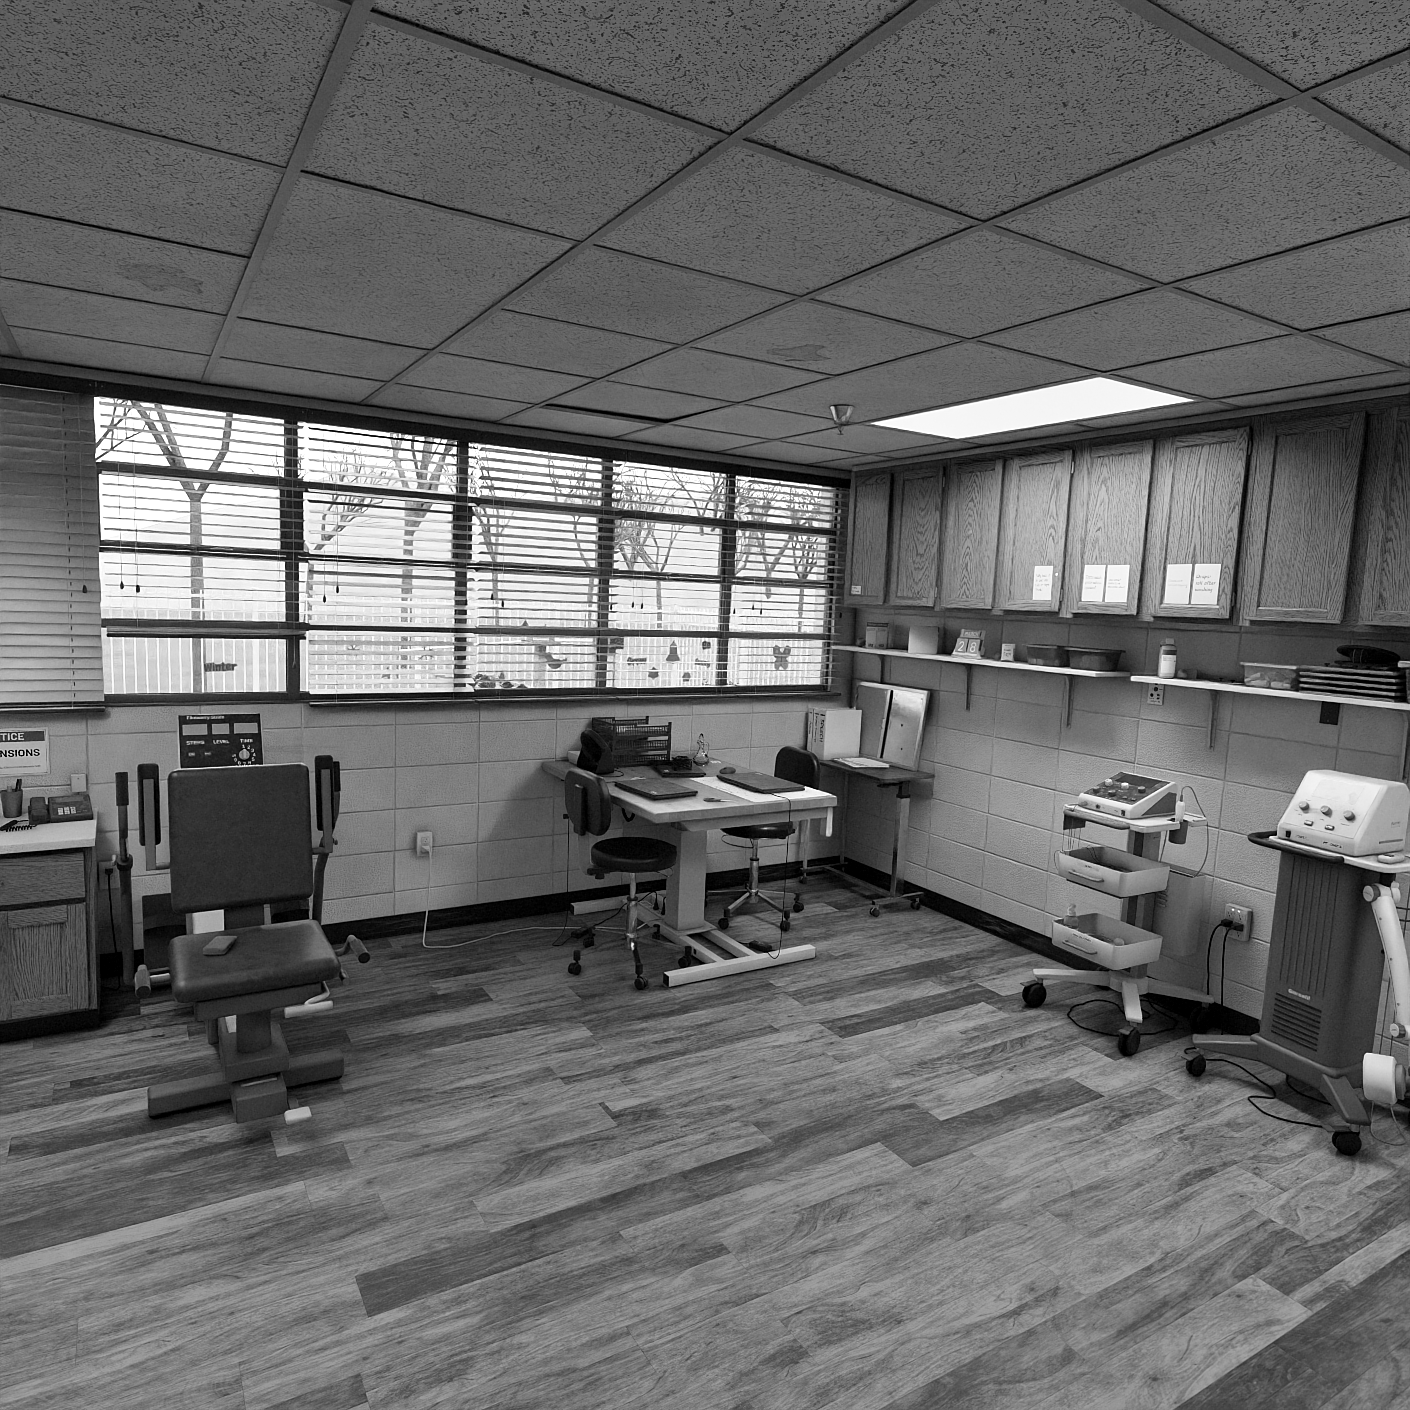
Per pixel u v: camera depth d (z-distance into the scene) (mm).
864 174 1732
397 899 4572
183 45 1404
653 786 4234
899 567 5035
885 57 1360
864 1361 2125
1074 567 4100
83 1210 2517
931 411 3794
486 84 1477
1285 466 3353
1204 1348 2205
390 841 4520
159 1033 3505
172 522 3868
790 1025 3793
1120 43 1302
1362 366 2868
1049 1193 2768
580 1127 3006
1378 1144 3104
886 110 1505
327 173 1825
